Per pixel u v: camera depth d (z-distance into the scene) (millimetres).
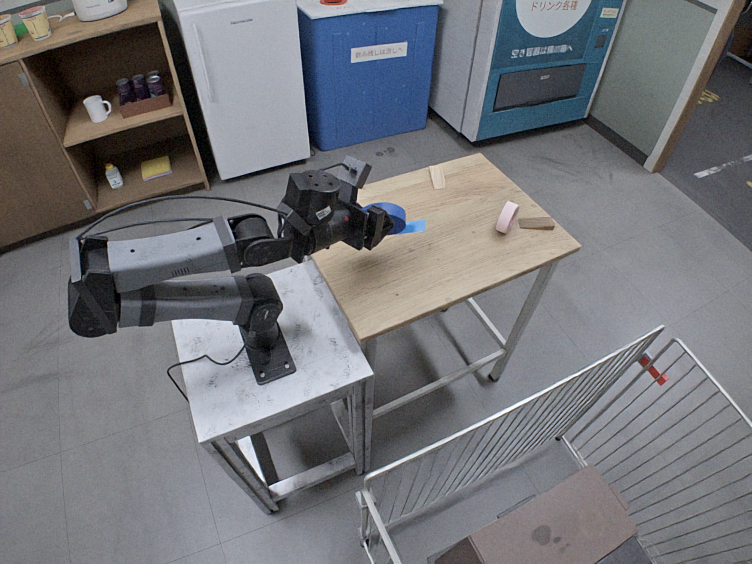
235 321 698
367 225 719
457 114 2277
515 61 1967
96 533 1108
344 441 1318
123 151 2202
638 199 2108
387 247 927
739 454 1251
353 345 814
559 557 712
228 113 1844
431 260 905
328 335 827
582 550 717
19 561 1031
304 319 850
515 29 1830
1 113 1392
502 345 1326
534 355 1517
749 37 3716
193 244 581
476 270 889
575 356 1513
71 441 1281
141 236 1890
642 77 2100
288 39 1714
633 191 2150
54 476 1204
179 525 1142
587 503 773
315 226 655
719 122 2760
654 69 2015
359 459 1122
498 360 1370
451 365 1492
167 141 2257
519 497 1206
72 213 1829
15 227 1735
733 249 1890
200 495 1200
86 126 1704
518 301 1673
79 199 1799
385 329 798
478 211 1007
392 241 939
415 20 1955
